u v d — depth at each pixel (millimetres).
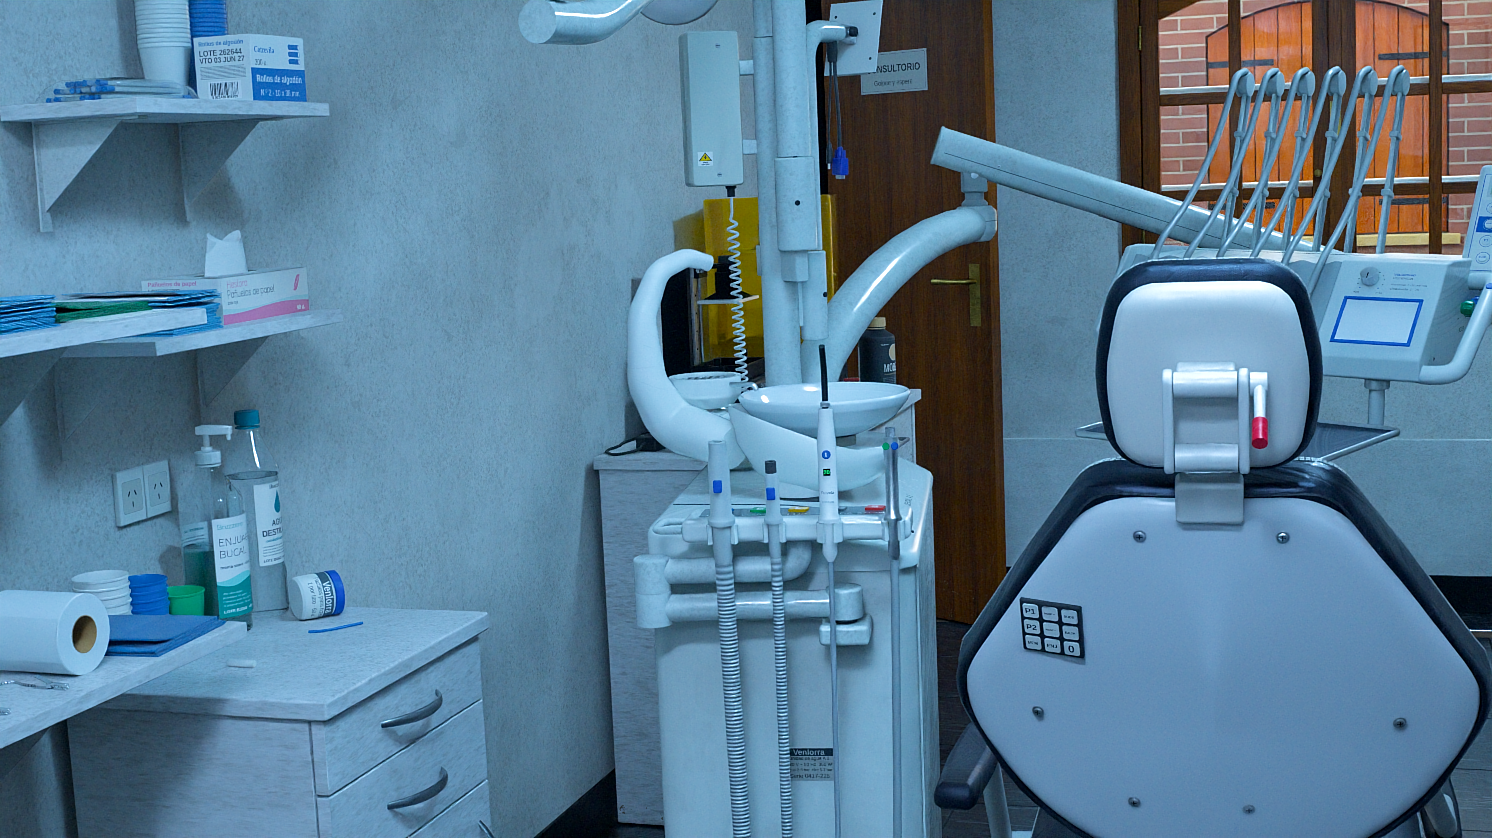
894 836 2407
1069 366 5854
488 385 3531
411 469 3239
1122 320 1862
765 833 2555
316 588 2594
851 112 5796
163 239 2554
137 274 2498
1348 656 2020
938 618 5802
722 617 2404
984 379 5525
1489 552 5551
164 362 2556
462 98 3425
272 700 2218
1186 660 2052
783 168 2965
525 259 3691
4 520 2246
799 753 2533
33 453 2297
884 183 5729
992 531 5573
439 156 3338
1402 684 2037
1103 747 2161
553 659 3820
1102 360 1907
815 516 2405
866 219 5803
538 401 3750
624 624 4025
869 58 3122
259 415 2782
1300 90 3606
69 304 2110
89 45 2399
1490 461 5515
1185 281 1849
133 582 2415
